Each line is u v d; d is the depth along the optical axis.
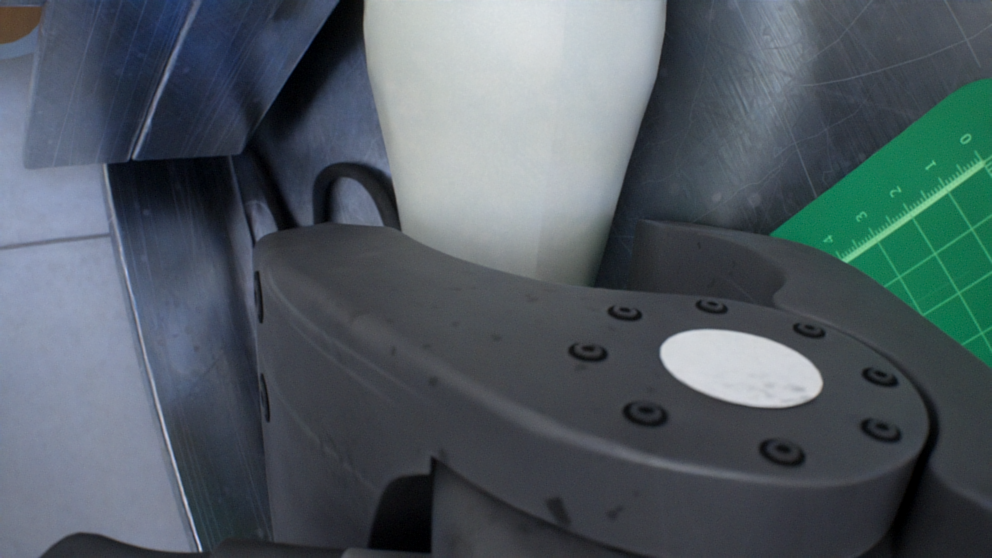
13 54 0.297
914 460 0.062
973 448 0.062
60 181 0.364
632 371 0.073
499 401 0.066
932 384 0.075
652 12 0.158
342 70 0.315
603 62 0.151
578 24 0.145
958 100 0.133
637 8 0.152
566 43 0.146
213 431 0.357
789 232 0.168
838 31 0.154
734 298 0.128
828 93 0.158
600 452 0.061
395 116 0.166
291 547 0.079
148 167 0.387
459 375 0.070
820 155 0.162
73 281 0.351
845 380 0.074
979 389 0.074
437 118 0.156
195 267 0.384
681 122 0.190
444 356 0.073
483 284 0.093
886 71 0.147
